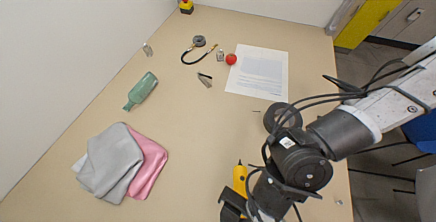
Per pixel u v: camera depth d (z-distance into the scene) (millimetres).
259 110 571
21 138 410
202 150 489
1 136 374
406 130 891
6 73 355
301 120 501
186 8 863
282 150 183
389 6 1415
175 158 474
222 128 530
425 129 789
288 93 616
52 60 429
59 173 443
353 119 162
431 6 1624
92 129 515
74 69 488
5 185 405
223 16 898
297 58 726
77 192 420
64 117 498
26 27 365
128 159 416
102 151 451
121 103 571
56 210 398
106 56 580
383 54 1993
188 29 822
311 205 419
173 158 473
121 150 439
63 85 471
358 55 1970
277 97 604
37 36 387
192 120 543
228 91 613
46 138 465
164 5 818
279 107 525
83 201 410
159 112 556
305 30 846
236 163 471
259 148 497
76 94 514
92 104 566
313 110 577
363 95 205
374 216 1078
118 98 582
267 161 234
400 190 1111
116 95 589
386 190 1165
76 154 472
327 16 809
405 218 1076
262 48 756
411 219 1074
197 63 691
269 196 193
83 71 515
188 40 774
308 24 873
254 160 477
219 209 408
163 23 845
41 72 413
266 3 844
